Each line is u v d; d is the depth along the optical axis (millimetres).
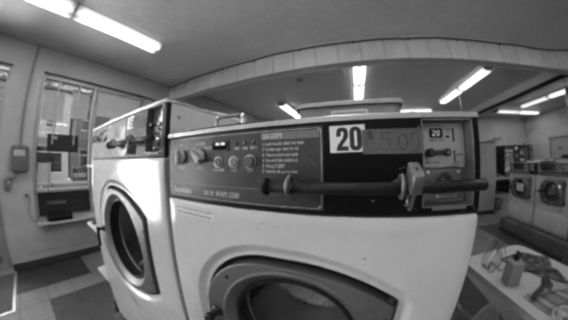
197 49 2333
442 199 306
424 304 270
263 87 4176
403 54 1901
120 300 840
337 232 360
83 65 1823
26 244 1006
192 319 530
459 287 242
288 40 2262
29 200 1154
